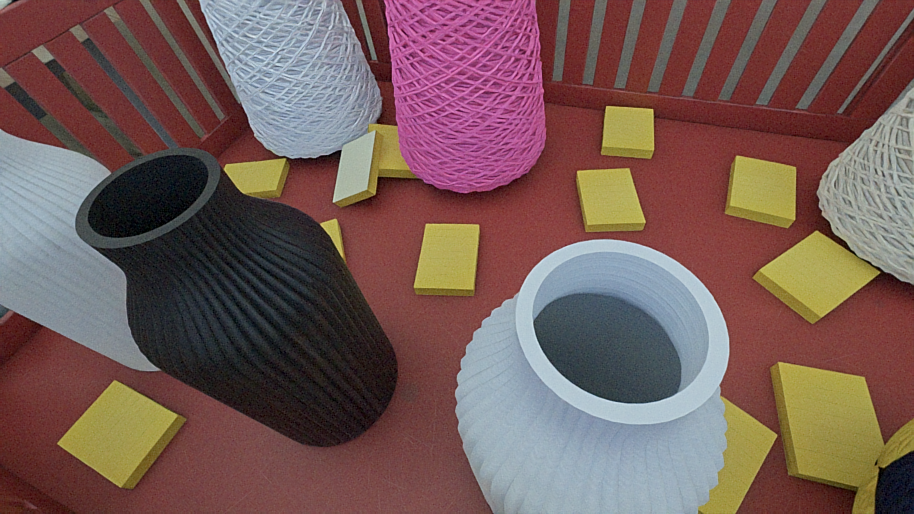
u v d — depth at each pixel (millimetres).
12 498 183
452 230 274
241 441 213
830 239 242
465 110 237
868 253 221
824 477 174
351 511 190
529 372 78
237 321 119
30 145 168
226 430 217
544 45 321
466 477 194
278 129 306
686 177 293
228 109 357
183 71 314
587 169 308
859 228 223
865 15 307
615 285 93
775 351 215
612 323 134
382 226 293
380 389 201
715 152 305
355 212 304
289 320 127
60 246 166
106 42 264
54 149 177
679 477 85
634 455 79
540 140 283
